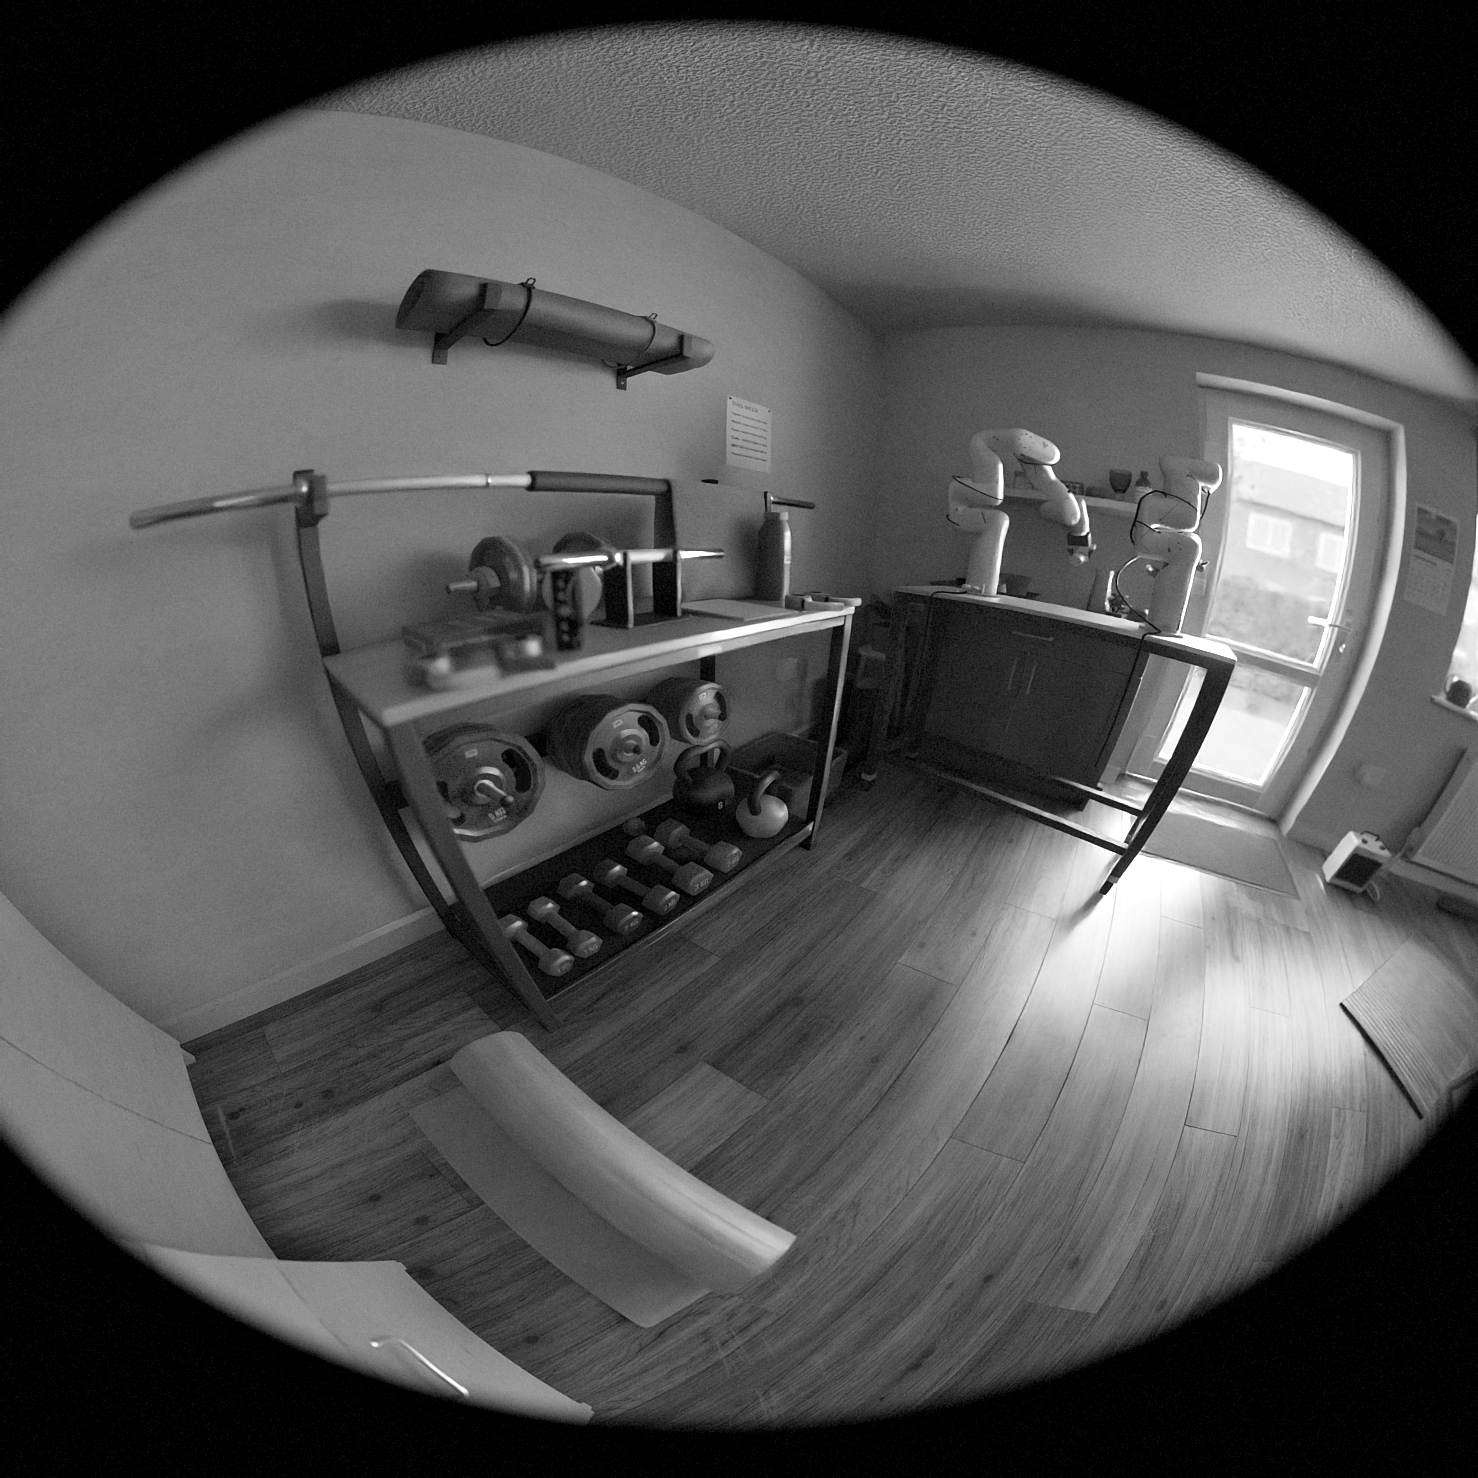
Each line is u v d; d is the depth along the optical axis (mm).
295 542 561
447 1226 306
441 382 594
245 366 339
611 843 1248
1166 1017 649
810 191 513
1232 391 804
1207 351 714
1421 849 612
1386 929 553
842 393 1440
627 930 925
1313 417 618
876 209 562
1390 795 790
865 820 1536
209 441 371
